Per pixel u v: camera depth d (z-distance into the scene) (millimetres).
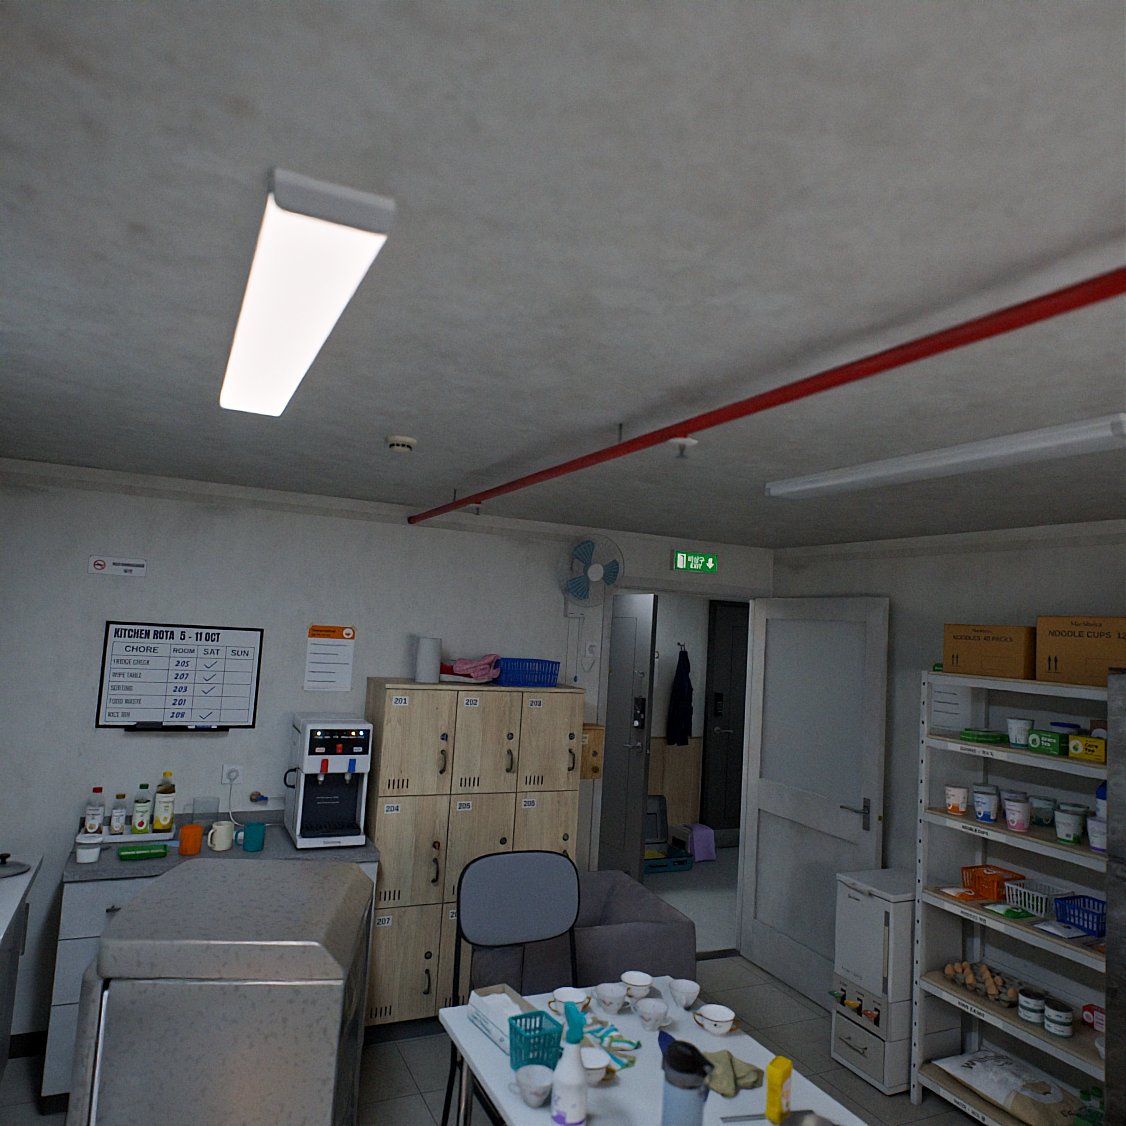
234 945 2092
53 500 3404
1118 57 743
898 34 731
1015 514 3217
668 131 893
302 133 939
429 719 3649
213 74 844
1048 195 972
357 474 3224
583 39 761
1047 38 725
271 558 3759
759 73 792
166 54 818
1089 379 1606
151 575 3546
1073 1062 2778
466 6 729
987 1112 3042
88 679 3428
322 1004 2095
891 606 4146
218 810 3615
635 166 964
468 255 1227
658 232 1120
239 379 1802
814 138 890
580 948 2985
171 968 2070
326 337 1633
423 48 786
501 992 2317
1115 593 3169
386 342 1641
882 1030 3377
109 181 1074
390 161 986
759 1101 1938
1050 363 1531
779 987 4354
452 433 2410
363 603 3928
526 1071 1916
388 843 3546
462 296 1384
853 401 1847
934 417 1936
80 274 1390
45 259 1337
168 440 2775
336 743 3383
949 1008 3502
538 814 3849
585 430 2274
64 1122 2877
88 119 937
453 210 1095
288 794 3615
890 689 4104
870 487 2601
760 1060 2126
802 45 752
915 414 1920
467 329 1540
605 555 4212
